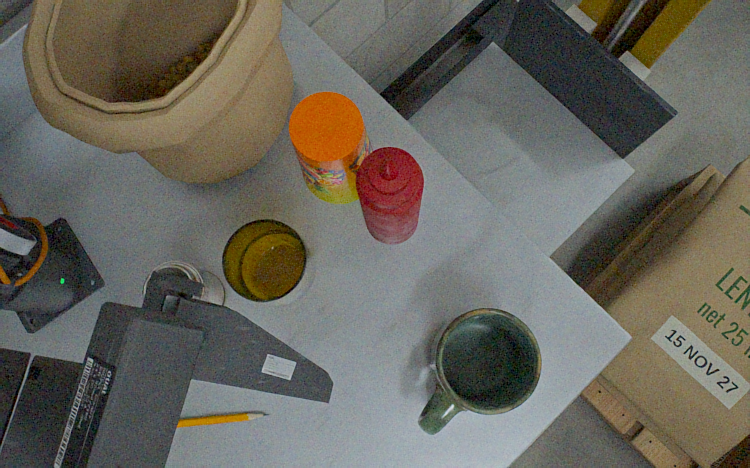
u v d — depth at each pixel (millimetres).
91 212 638
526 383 505
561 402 594
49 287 566
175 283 264
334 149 514
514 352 583
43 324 613
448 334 498
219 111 456
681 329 1116
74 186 643
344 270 622
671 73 1608
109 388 188
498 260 620
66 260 599
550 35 1271
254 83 517
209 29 618
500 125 1439
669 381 1123
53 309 600
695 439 1133
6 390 227
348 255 624
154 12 550
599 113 1350
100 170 646
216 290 591
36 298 558
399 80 1528
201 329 206
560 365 600
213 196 638
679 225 1300
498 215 629
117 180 644
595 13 1196
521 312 610
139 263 627
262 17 446
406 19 1277
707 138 1573
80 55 488
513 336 559
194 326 204
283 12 676
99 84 522
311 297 617
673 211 1394
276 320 614
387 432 592
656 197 1547
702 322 1113
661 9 1130
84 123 431
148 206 638
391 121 650
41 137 654
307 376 292
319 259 624
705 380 1107
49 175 646
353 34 1145
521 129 1437
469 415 593
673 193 1532
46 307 586
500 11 1582
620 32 1197
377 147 645
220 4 576
